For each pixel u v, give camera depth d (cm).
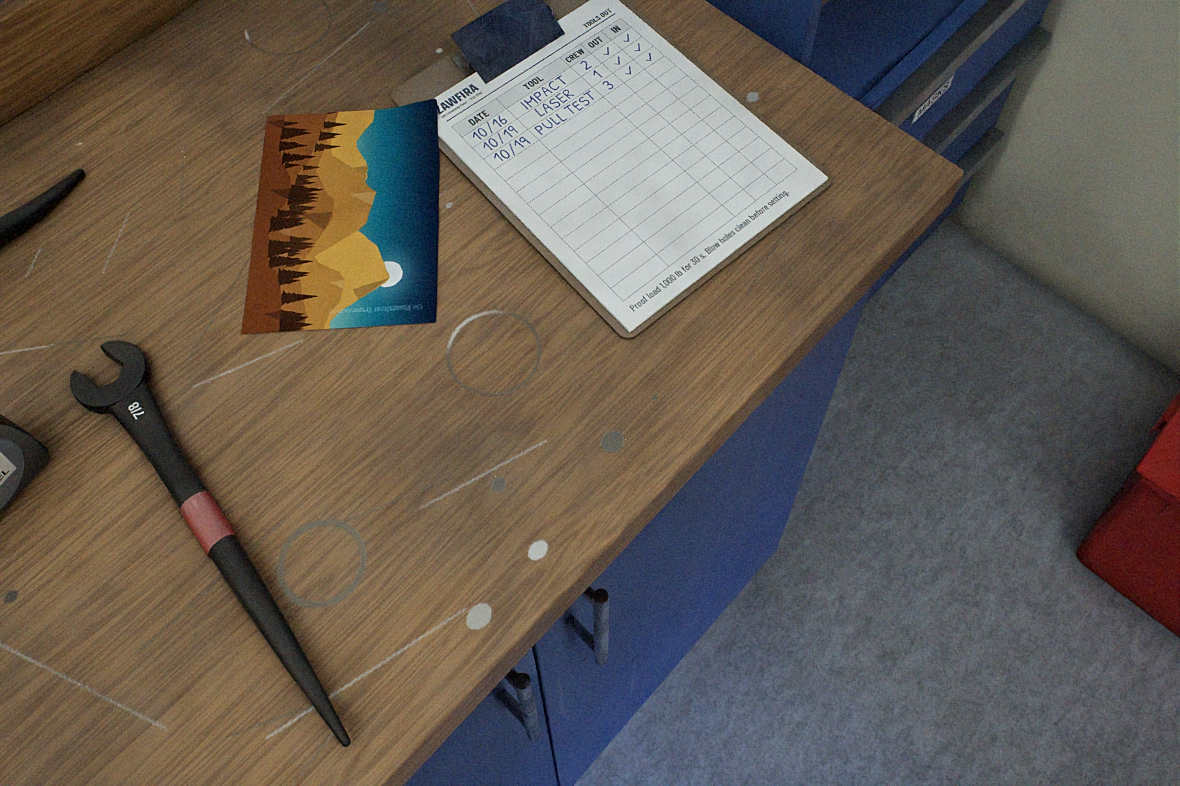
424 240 82.2
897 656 159.4
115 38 91.3
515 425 74.3
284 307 79.2
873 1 128.1
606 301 78.7
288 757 63.6
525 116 87.7
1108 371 183.0
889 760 152.2
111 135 87.9
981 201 190.7
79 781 63.1
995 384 182.0
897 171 85.2
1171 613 157.5
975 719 154.9
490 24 90.8
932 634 161.0
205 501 69.8
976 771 151.4
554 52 91.3
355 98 89.7
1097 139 165.4
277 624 65.5
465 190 84.7
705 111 87.8
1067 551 167.2
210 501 70.0
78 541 70.4
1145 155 161.1
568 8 94.3
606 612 79.0
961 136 161.8
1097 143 165.8
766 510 132.0
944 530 169.1
